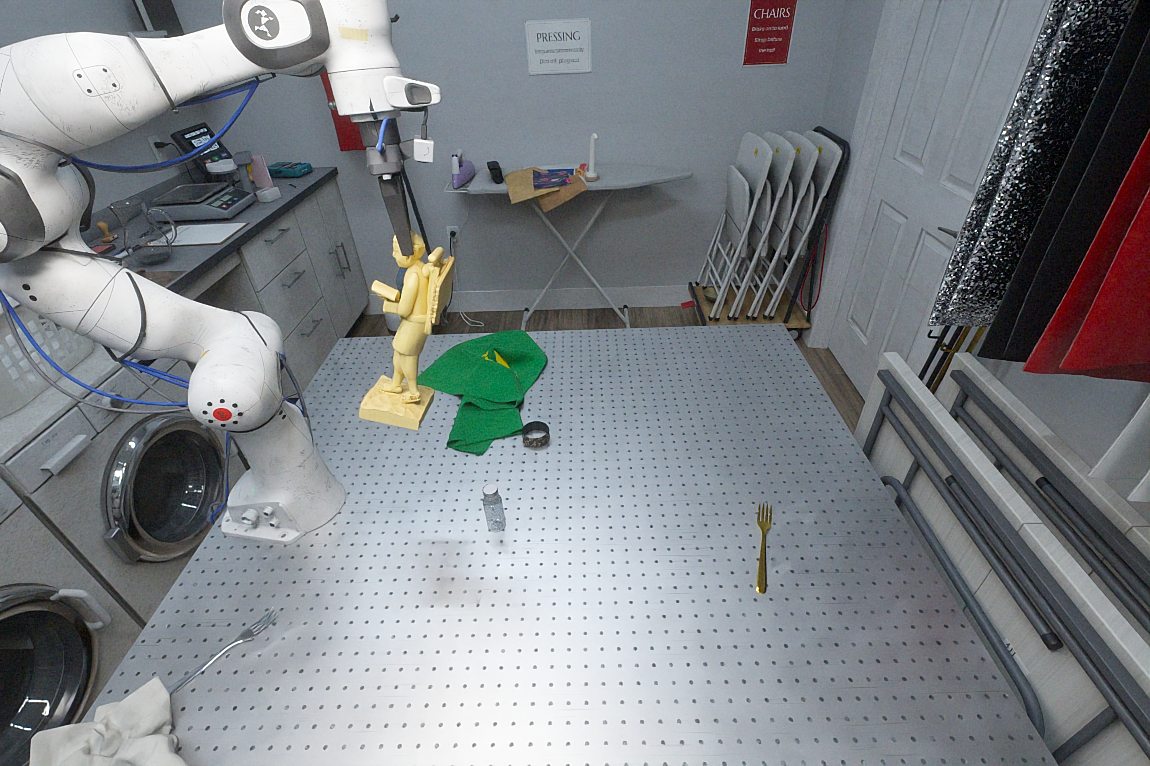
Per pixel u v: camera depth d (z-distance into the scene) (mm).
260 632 855
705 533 978
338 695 775
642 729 724
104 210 2202
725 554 940
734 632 827
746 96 2717
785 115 2764
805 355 2902
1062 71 838
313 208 2735
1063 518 1169
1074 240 838
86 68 587
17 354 1554
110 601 1472
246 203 2388
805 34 2558
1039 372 908
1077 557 1144
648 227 3122
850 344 2683
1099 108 767
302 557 970
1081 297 819
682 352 1464
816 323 2876
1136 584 998
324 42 616
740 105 2741
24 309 1330
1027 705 926
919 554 925
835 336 2847
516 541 986
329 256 2891
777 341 1488
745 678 771
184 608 897
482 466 1139
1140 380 913
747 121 2784
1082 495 1123
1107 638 874
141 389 1584
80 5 2137
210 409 766
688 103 2740
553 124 2808
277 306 2403
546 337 1554
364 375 1433
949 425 1276
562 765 694
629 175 2694
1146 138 695
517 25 2557
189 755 720
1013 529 1061
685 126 2803
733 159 2894
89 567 1435
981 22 1745
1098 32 807
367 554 970
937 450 1258
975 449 1208
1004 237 991
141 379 796
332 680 792
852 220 2542
